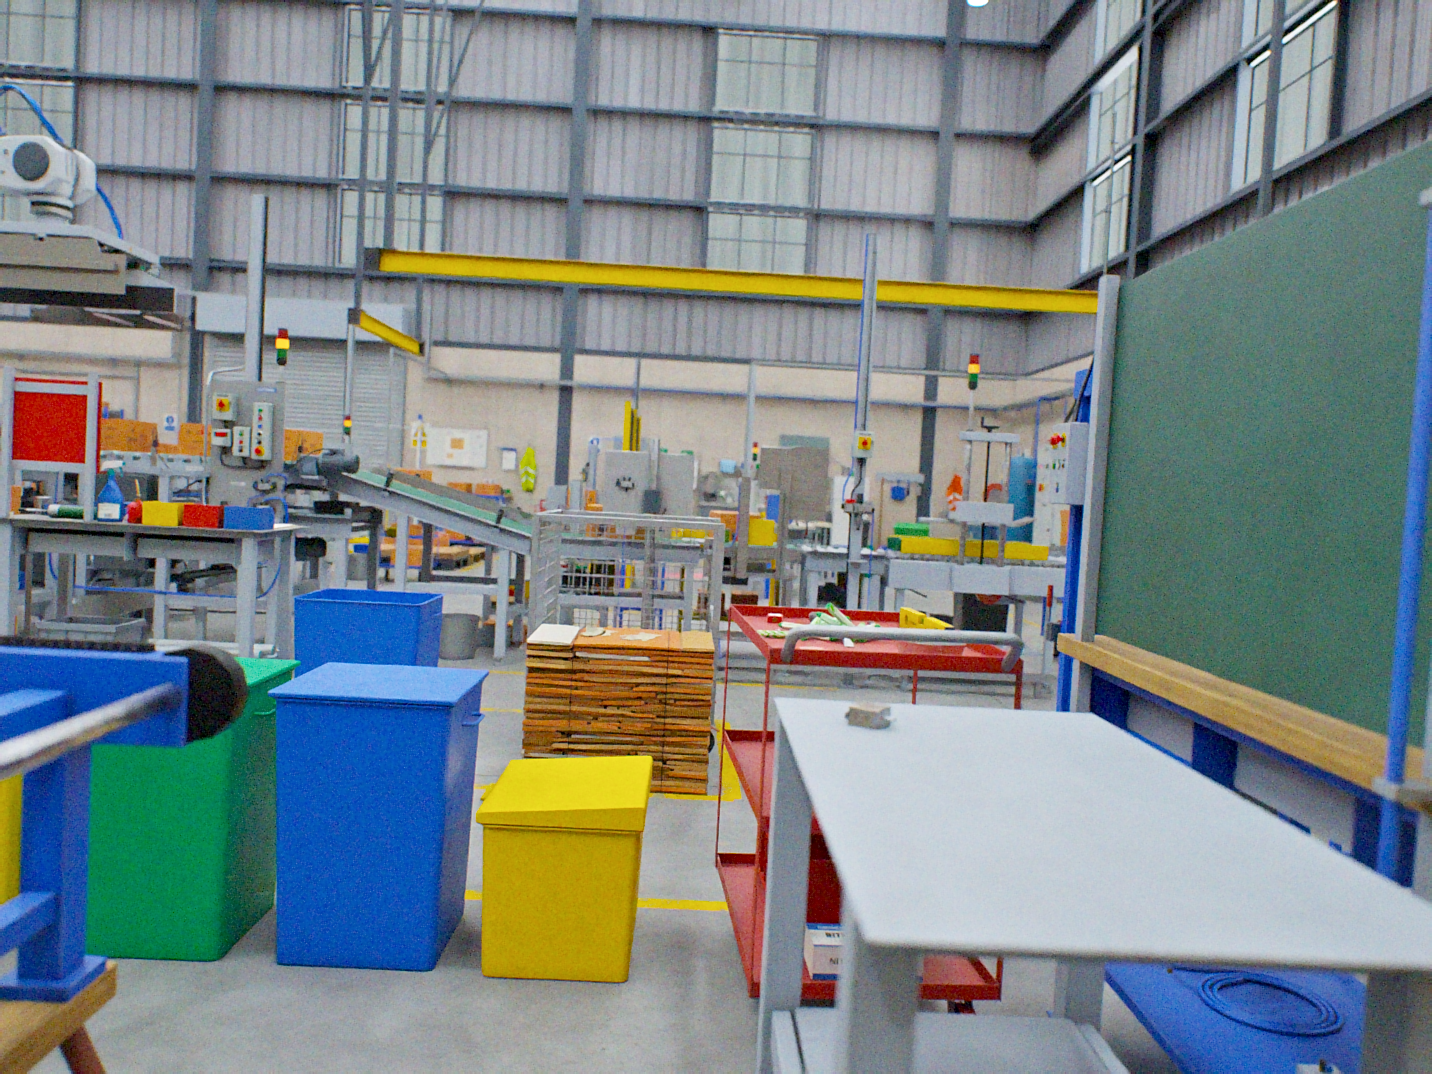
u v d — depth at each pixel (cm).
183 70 1814.1
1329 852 116.5
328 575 861.4
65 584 533.6
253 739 265.4
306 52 1817.5
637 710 413.6
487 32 1822.7
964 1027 172.2
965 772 142.4
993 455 1852.4
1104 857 110.7
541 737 413.7
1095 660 229.2
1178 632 199.1
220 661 148.5
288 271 1832.1
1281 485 167.0
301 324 1767.3
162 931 254.2
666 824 378.2
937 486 1852.5
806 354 1858.3
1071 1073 160.0
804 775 136.5
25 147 776.9
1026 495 1633.3
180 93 1815.6
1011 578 681.4
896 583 679.9
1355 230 151.5
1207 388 192.9
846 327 1857.5
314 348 1812.7
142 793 251.8
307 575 1081.7
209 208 1804.9
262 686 268.4
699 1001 249.2
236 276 1830.4
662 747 416.1
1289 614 162.8
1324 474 155.7
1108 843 115.4
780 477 683.5
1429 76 855.0
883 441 1847.1
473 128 1828.9
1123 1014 254.4
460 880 281.3
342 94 1809.7
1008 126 1849.3
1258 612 171.7
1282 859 113.2
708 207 1843.4
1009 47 1845.6
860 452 655.8
